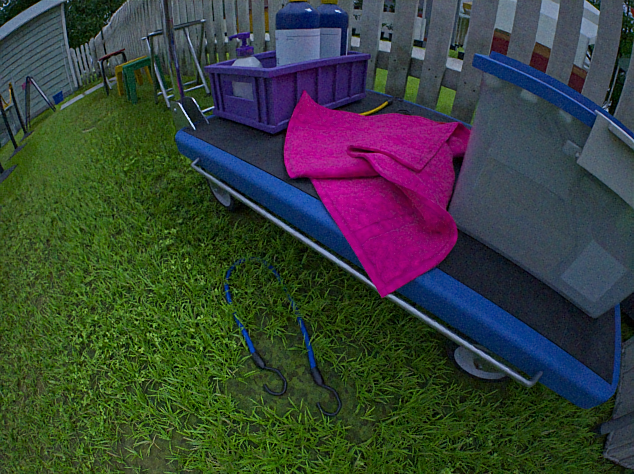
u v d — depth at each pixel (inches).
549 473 7.45
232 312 15.48
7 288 14.18
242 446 10.78
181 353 14.01
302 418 12.10
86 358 12.51
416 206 10.39
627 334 12.67
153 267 17.85
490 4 15.10
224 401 12.38
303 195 12.51
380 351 14.74
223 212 21.88
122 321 14.69
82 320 14.39
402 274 9.65
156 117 40.09
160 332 14.59
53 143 43.26
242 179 13.97
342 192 12.21
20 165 38.06
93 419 9.68
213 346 14.03
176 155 28.55
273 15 32.05
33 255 17.24
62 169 30.67
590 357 6.45
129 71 44.09
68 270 17.32
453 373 13.63
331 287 17.79
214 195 22.42
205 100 43.52
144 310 15.20
